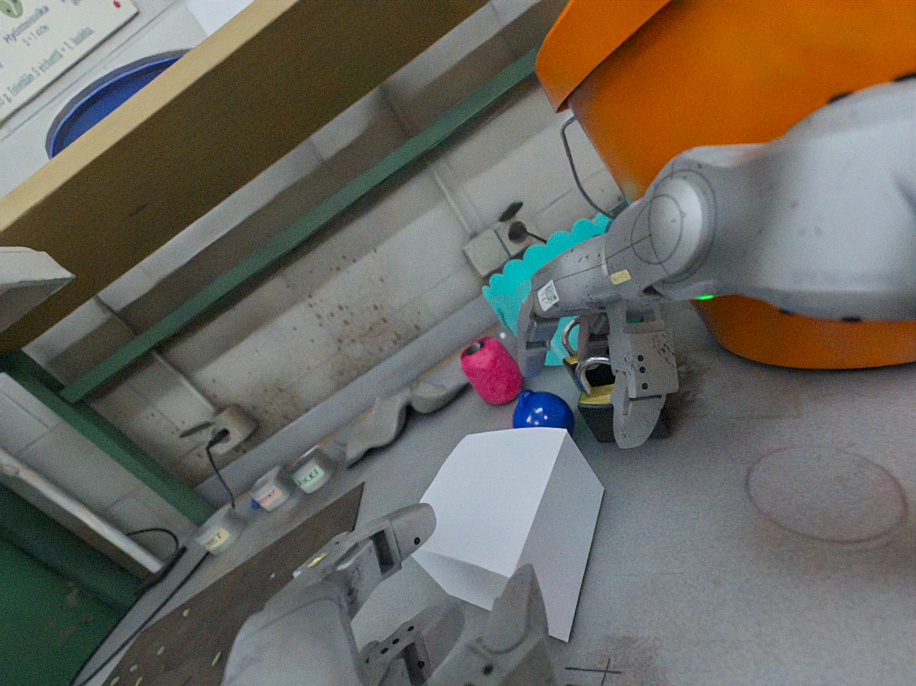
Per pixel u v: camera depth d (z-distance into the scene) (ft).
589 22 0.577
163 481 2.421
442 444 1.508
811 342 0.749
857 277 0.270
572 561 0.705
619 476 0.872
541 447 0.786
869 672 0.440
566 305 0.702
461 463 0.905
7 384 2.304
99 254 1.744
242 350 2.405
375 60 1.725
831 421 0.699
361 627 0.949
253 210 2.167
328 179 2.163
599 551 0.749
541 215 2.365
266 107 1.522
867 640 0.460
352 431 1.993
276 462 2.583
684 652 0.547
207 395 2.469
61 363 2.303
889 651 0.444
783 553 0.577
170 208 1.767
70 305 2.037
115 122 1.179
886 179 0.250
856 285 0.271
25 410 2.363
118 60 1.894
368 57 1.665
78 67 1.885
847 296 0.279
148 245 1.968
